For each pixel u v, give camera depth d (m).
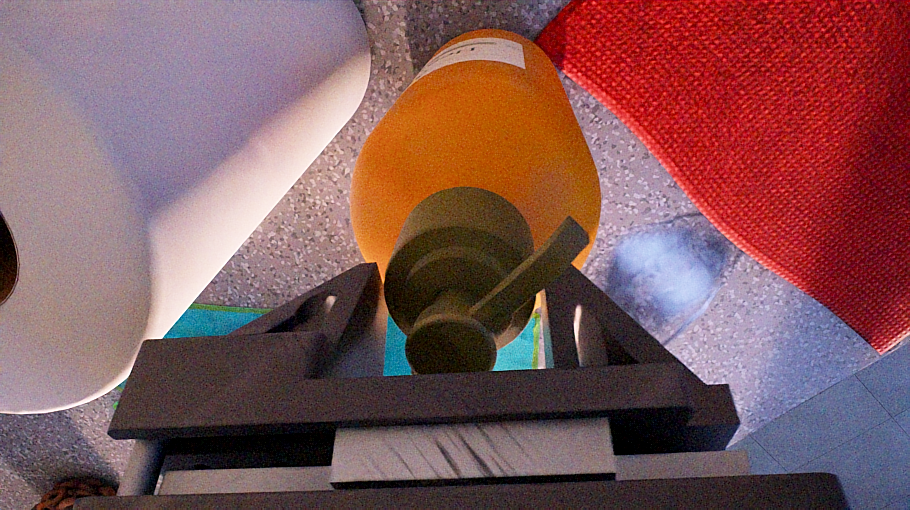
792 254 0.355
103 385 0.137
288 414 0.088
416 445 0.085
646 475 0.085
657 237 0.356
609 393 0.085
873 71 0.304
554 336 0.122
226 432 0.090
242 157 0.159
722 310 0.378
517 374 0.089
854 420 1.562
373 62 0.319
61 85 0.105
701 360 0.397
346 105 0.277
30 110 0.107
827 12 0.293
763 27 0.298
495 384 0.088
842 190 0.335
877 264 0.355
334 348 0.104
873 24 0.294
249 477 0.090
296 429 0.089
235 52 0.168
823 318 0.376
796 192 0.337
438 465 0.083
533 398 0.086
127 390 0.093
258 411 0.089
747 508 0.073
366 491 0.079
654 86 0.314
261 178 0.174
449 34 0.310
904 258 0.352
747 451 1.634
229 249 0.167
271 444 0.096
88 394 0.139
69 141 0.109
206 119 0.143
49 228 0.118
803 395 0.405
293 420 0.087
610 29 0.303
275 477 0.090
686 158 0.331
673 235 0.355
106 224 0.117
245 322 0.403
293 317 0.118
